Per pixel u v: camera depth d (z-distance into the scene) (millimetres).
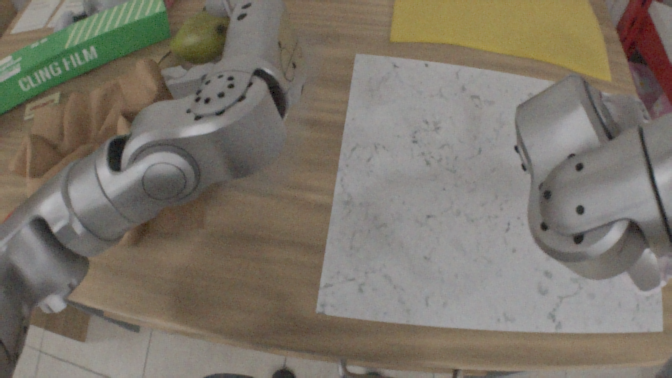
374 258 401
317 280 395
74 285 281
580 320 365
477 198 424
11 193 443
